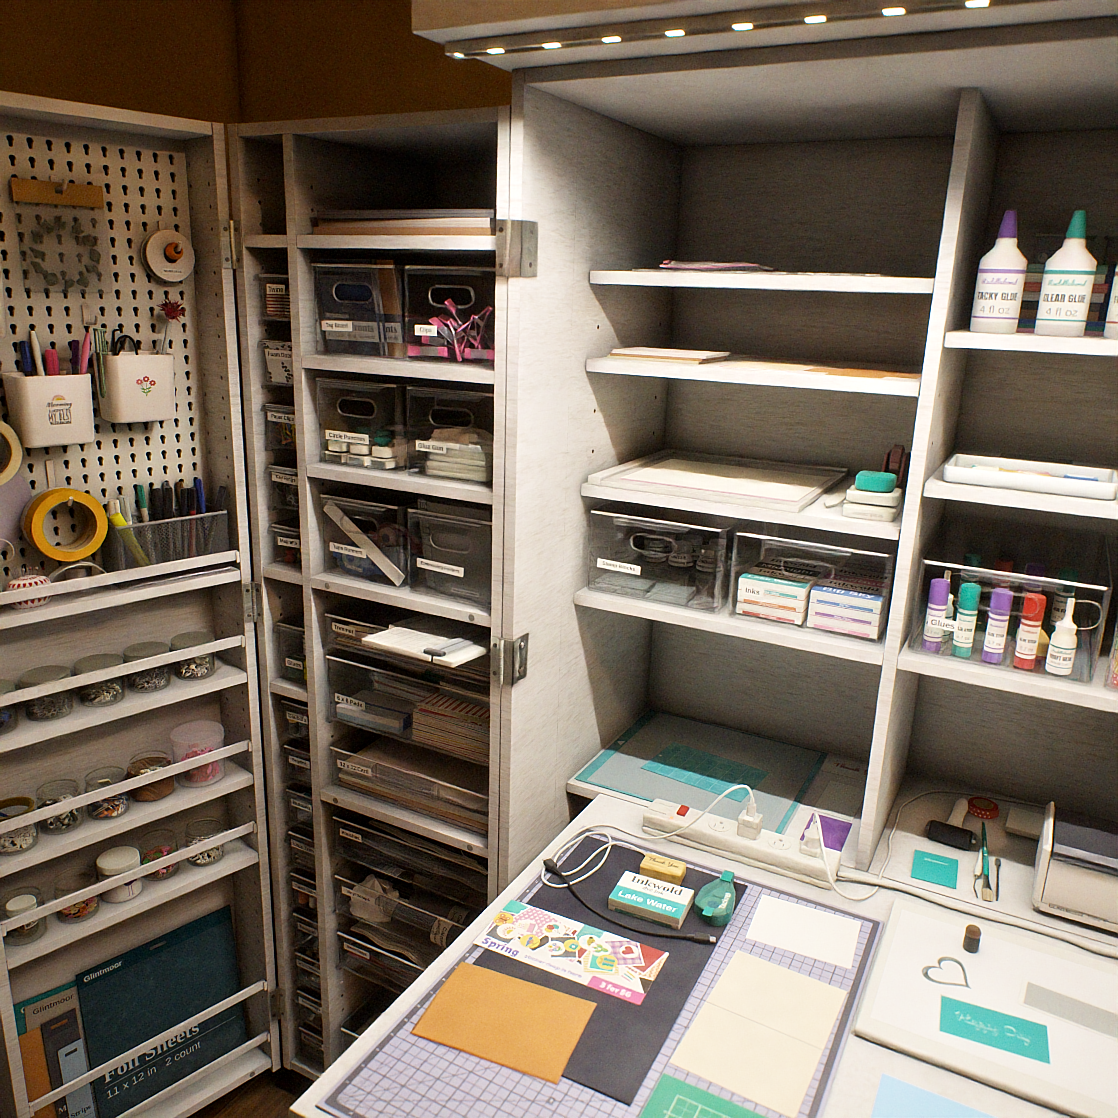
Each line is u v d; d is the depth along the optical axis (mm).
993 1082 1015
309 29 1960
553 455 1388
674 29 928
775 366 1379
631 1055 1039
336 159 1437
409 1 1837
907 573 1267
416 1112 962
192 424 1562
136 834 1668
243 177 1420
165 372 1437
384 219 1339
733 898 1289
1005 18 895
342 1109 962
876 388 1239
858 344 1565
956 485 1226
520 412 1284
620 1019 1090
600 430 1516
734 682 1814
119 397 1398
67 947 1621
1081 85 1077
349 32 1917
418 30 1008
